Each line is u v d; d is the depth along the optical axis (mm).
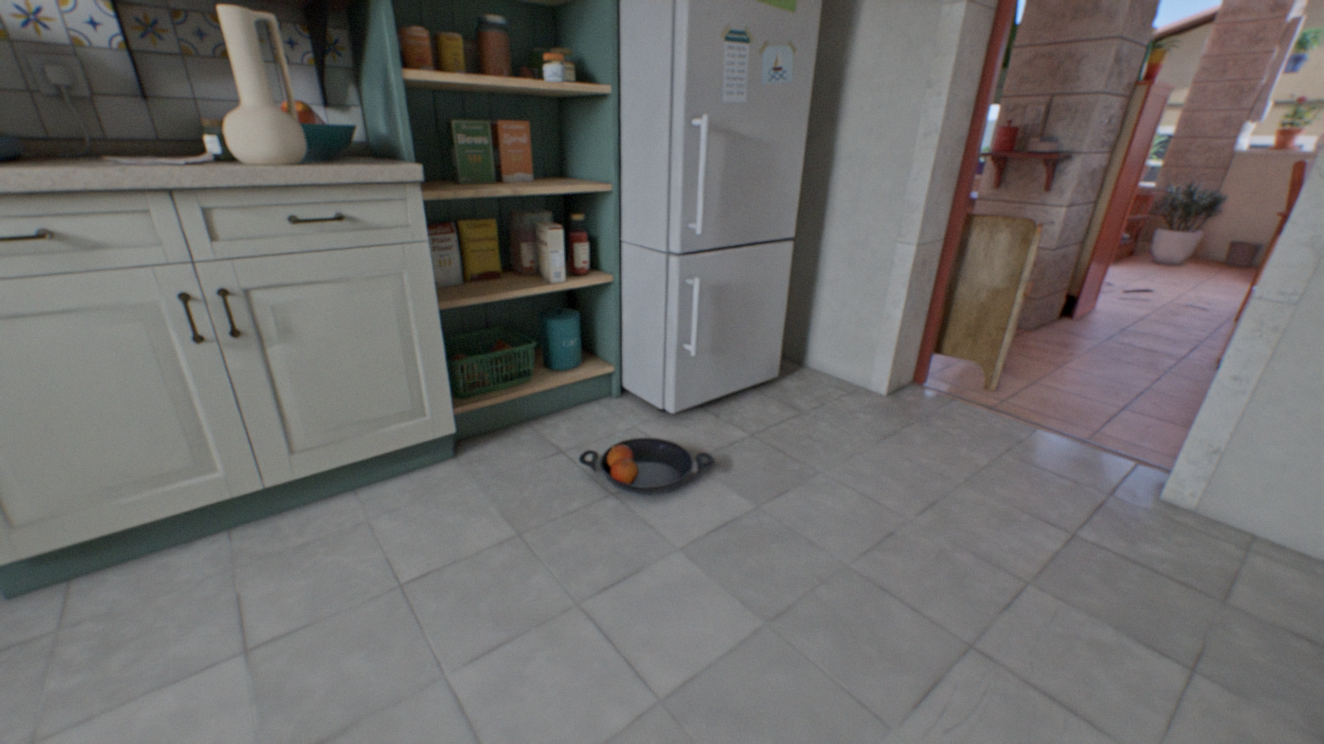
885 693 1079
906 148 2024
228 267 1255
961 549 1461
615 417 2105
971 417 2156
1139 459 1886
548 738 987
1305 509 1455
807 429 2045
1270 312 1418
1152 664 1152
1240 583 1370
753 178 1910
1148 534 1532
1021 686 1099
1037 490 1714
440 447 1785
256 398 1372
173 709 1028
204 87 1482
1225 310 3600
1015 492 1702
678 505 1612
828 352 2501
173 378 1263
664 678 1099
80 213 1094
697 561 1401
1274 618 1271
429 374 1622
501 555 1409
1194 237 4735
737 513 1582
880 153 2103
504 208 2076
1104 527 1556
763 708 1046
